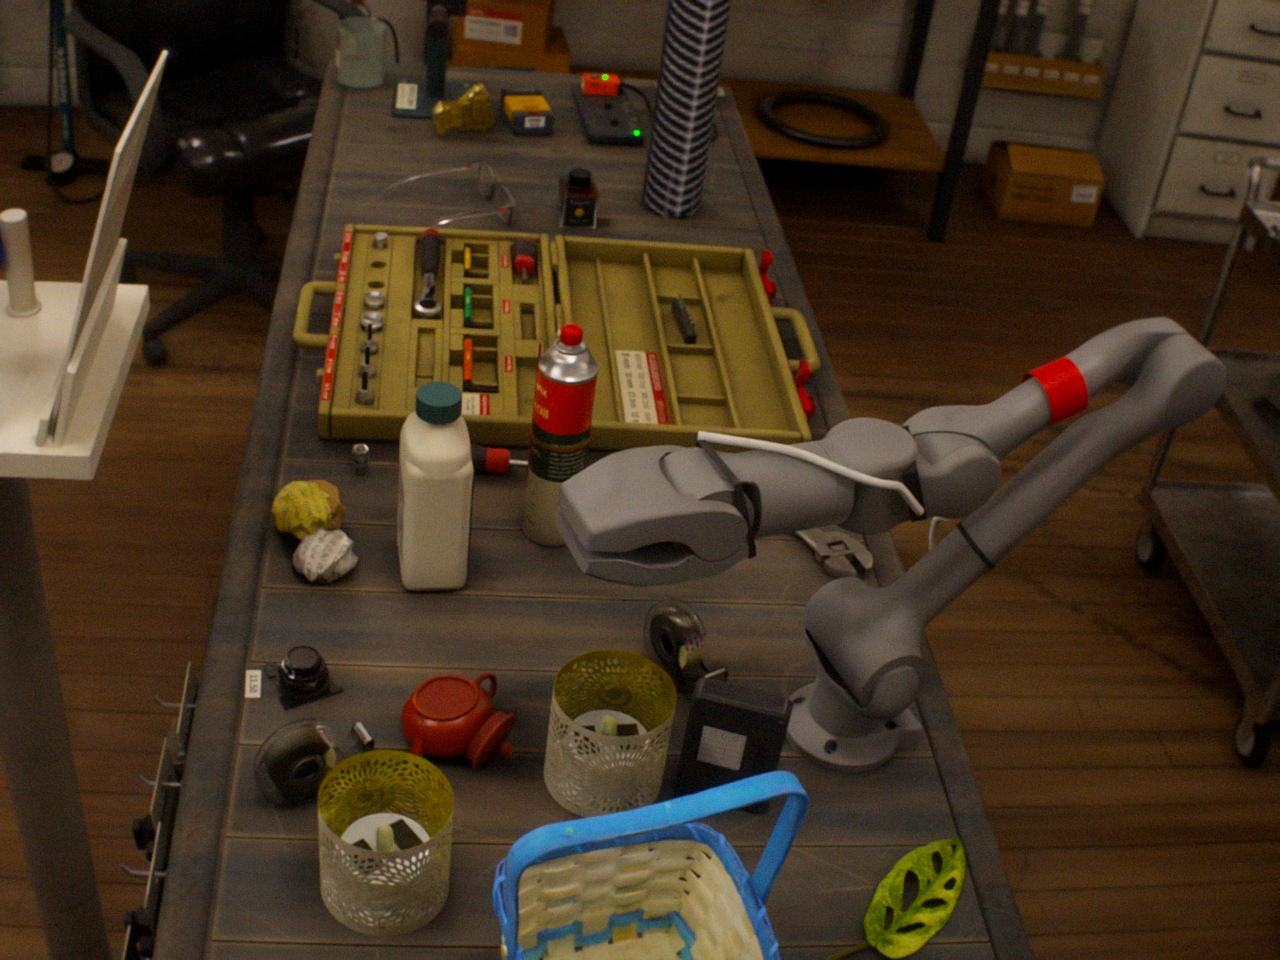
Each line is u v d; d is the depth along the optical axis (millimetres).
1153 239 4403
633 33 4361
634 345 1838
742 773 1243
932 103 4563
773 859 1037
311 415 1661
